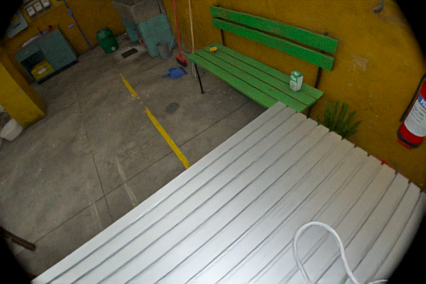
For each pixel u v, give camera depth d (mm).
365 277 372
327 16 1094
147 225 559
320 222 466
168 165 1789
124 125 2284
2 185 2066
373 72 1043
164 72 2895
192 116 2152
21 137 2638
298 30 1270
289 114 725
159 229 545
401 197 468
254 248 470
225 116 2054
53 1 3403
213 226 524
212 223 529
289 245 467
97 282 476
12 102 2442
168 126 2124
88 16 3955
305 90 1417
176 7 2622
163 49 3045
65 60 3792
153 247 516
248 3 1557
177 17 2771
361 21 945
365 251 416
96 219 1570
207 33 2354
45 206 1748
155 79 2817
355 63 1111
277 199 536
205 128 1997
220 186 595
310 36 1221
